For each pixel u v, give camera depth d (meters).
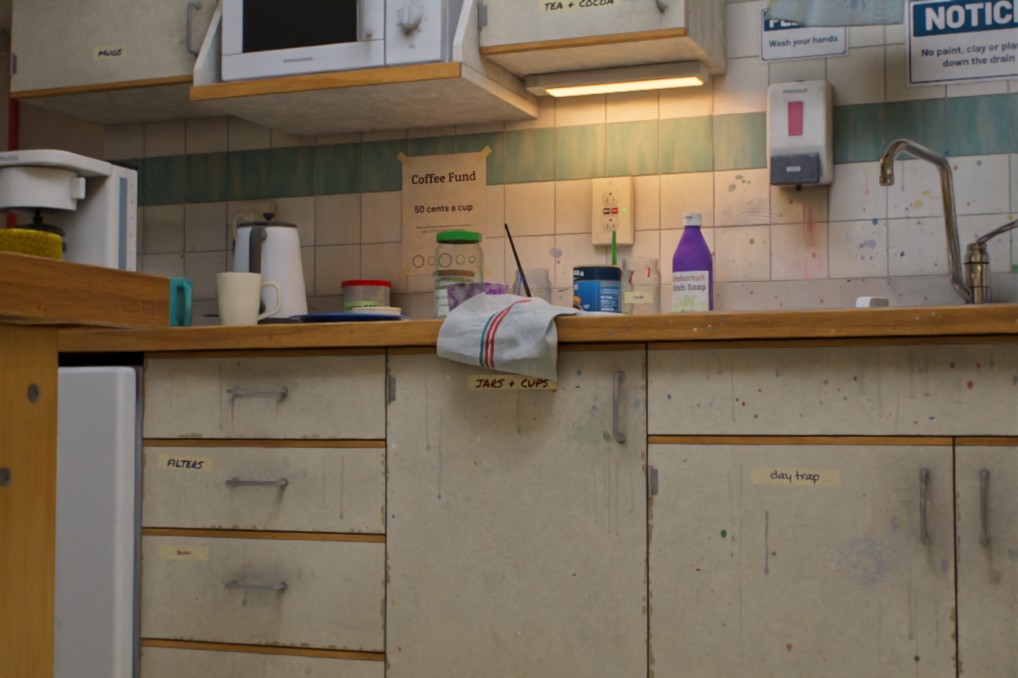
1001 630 2.123
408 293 3.127
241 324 2.668
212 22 2.925
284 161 3.246
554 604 2.363
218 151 3.306
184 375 2.627
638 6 2.635
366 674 2.474
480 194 3.076
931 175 2.756
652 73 2.819
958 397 2.159
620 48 2.704
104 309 1.085
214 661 2.578
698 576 2.283
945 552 2.155
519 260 2.817
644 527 2.317
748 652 2.250
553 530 2.370
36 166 2.793
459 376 2.440
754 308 2.848
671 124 2.939
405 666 2.450
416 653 2.444
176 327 2.607
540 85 2.899
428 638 2.437
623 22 2.643
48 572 1.097
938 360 2.172
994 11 2.728
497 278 3.054
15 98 3.121
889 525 2.185
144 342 2.627
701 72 2.795
